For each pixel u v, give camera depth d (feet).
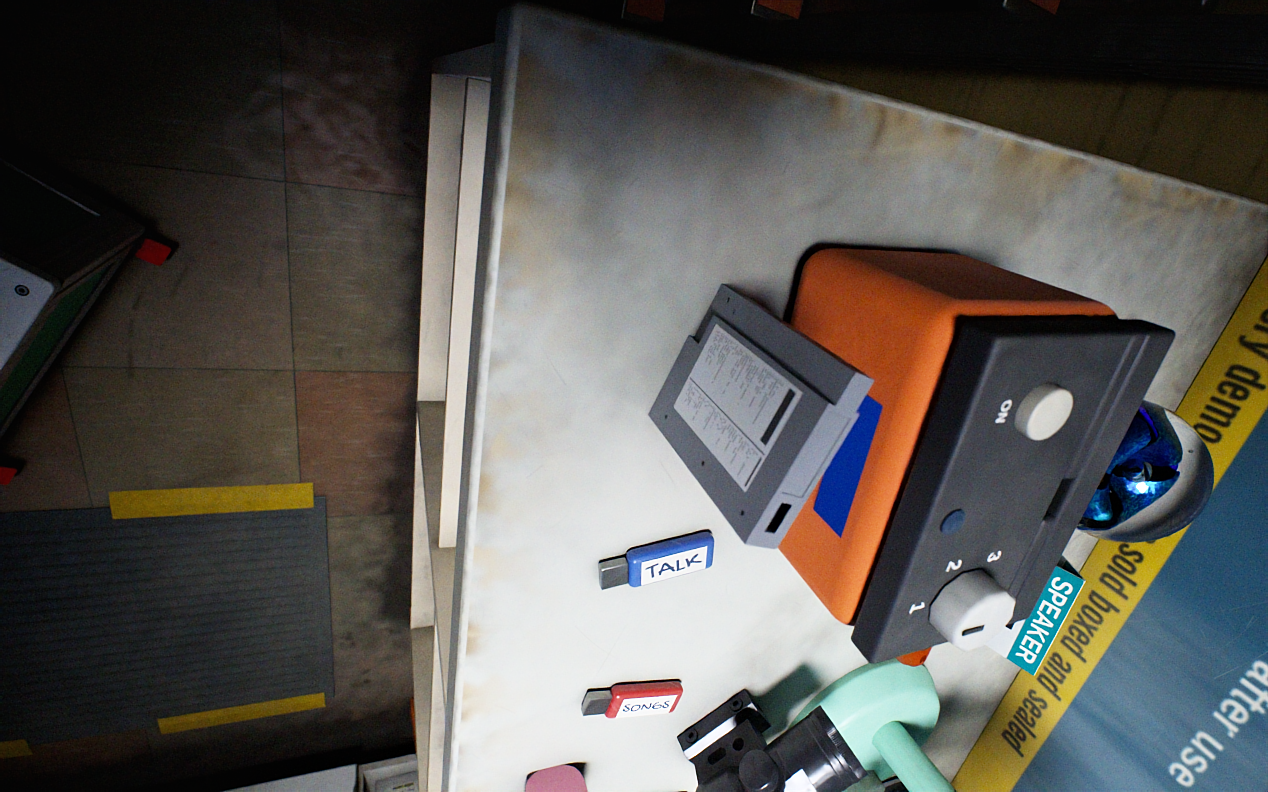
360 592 4.047
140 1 2.410
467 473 0.734
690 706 1.074
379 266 3.196
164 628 3.632
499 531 0.755
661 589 0.909
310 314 3.174
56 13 2.331
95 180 2.607
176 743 4.044
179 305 2.935
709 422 0.647
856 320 0.626
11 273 1.829
